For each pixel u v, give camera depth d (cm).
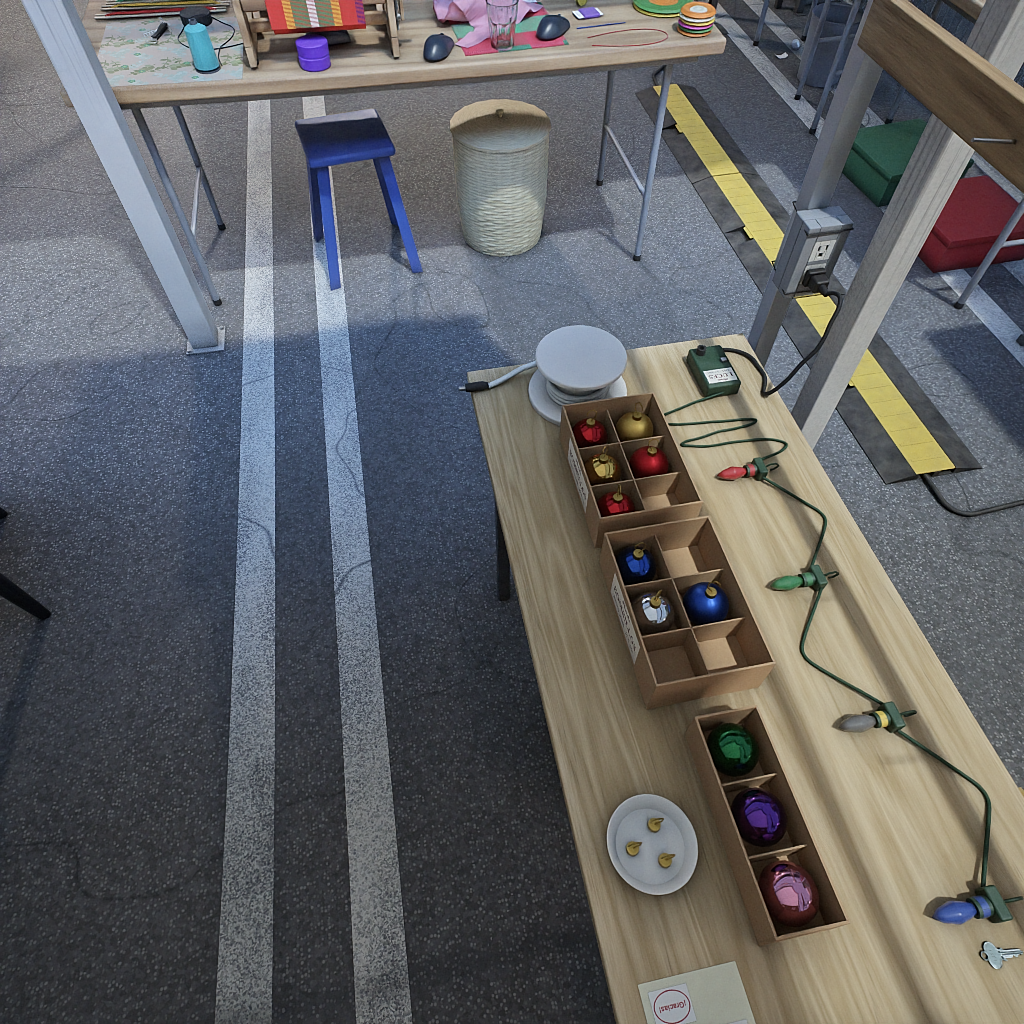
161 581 185.8
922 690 91.0
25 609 173.9
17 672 171.2
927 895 77.6
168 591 184.1
